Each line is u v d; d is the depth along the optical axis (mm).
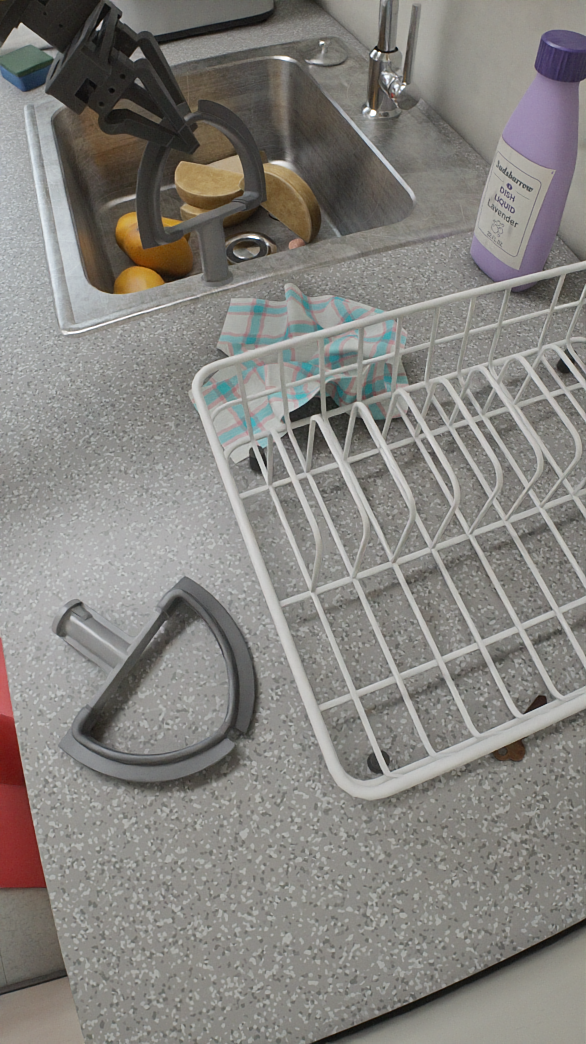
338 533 449
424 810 357
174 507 463
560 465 471
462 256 591
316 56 802
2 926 1063
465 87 658
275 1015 305
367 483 468
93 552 447
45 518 462
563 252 594
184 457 485
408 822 354
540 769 365
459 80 663
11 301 583
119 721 388
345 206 820
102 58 328
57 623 393
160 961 320
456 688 392
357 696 370
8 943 1048
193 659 407
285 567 437
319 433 492
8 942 1049
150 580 435
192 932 327
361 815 357
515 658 400
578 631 407
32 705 394
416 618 416
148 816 359
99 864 346
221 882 341
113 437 497
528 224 493
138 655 400
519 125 444
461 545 441
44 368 537
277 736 381
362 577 411
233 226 885
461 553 438
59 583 436
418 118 719
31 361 542
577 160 539
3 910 1078
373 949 321
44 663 407
